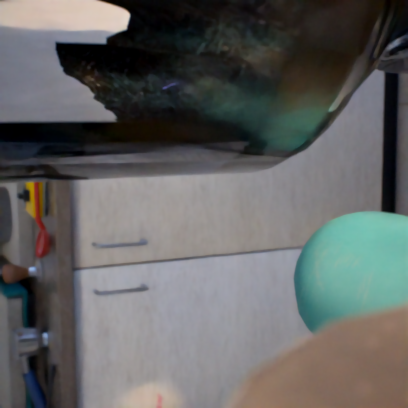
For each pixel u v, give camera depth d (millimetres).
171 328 1412
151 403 1409
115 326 1356
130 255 1355
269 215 1491
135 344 1380
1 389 1582
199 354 1448
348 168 1574
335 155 1554
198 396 1458
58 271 1273
